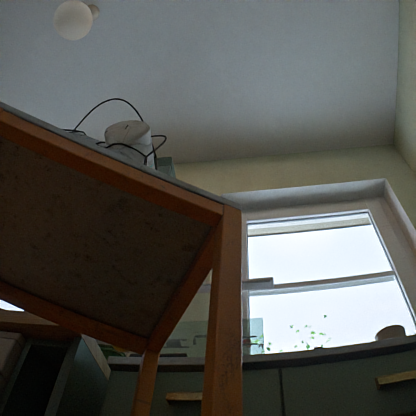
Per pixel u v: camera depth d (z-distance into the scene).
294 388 0.748
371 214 2.197
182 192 0.594
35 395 0.778
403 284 1.695
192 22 2.317
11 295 0.694
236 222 0.591
